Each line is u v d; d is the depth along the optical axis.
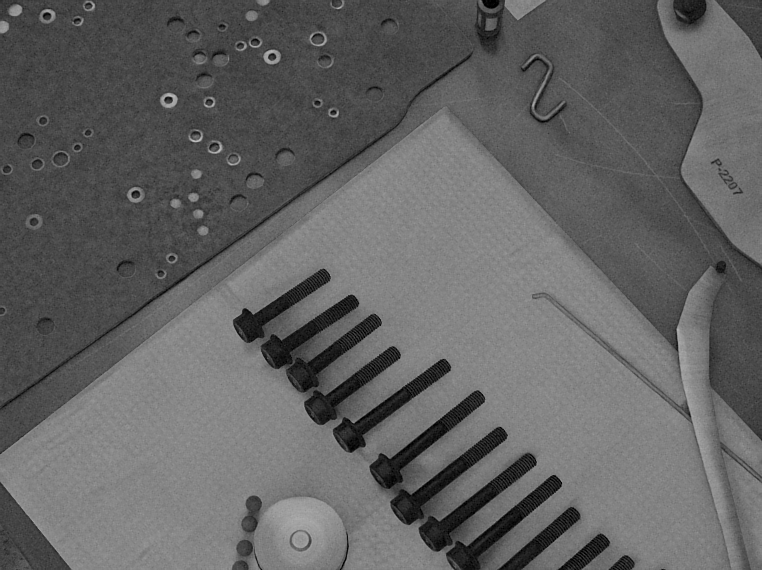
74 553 0.744
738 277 0.781
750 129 0.799
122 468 0.754
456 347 0.771
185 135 0.796
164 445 0.757
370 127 0.798
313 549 0.718
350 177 0.794
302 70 0.806
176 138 0.796
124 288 0.775
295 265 0.781
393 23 0.816
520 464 0.750
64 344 0.768
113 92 0.802
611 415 0.762
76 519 0.748
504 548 0.745
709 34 0.812
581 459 0.757
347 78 0.805
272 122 0.799
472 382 0.766
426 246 0.784
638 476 0.755
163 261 0.779
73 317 0.771
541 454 0.757
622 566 0.738
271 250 0.783
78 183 0.790
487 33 0.811
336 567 0.716
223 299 0.776
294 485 0.753
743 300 0.778
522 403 0.764
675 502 0.751
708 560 0.744
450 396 0.764
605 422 0.761
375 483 0.753
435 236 0.785
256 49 0.809
